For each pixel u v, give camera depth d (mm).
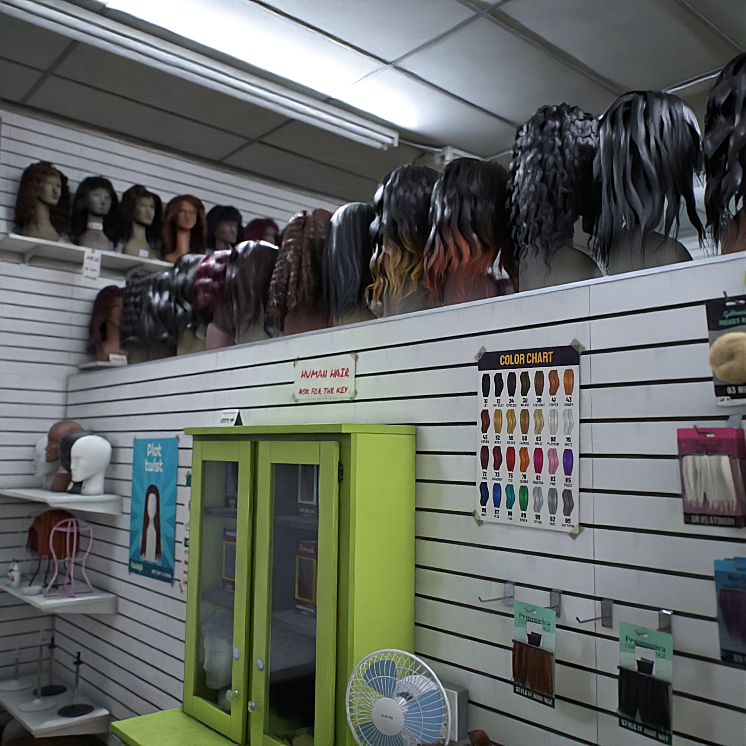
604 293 1640
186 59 3534
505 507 1796
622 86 3830
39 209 3992
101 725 3381
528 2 3124
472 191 2094
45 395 4110
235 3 3166
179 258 3484
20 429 4013
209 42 3470
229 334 3070
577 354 1677
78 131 4348
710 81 3763
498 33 3357
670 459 1498
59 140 4259
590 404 1645
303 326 2779
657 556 1501
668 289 1528
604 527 1610
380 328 2200
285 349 2569
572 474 1662
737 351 1266
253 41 3455
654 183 1647
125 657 3343
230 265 3041
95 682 3574
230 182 4988
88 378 3956
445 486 1954
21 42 3487
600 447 1618
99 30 3242
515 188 1960
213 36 3418
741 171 1497
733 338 1275
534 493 1735
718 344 1292
